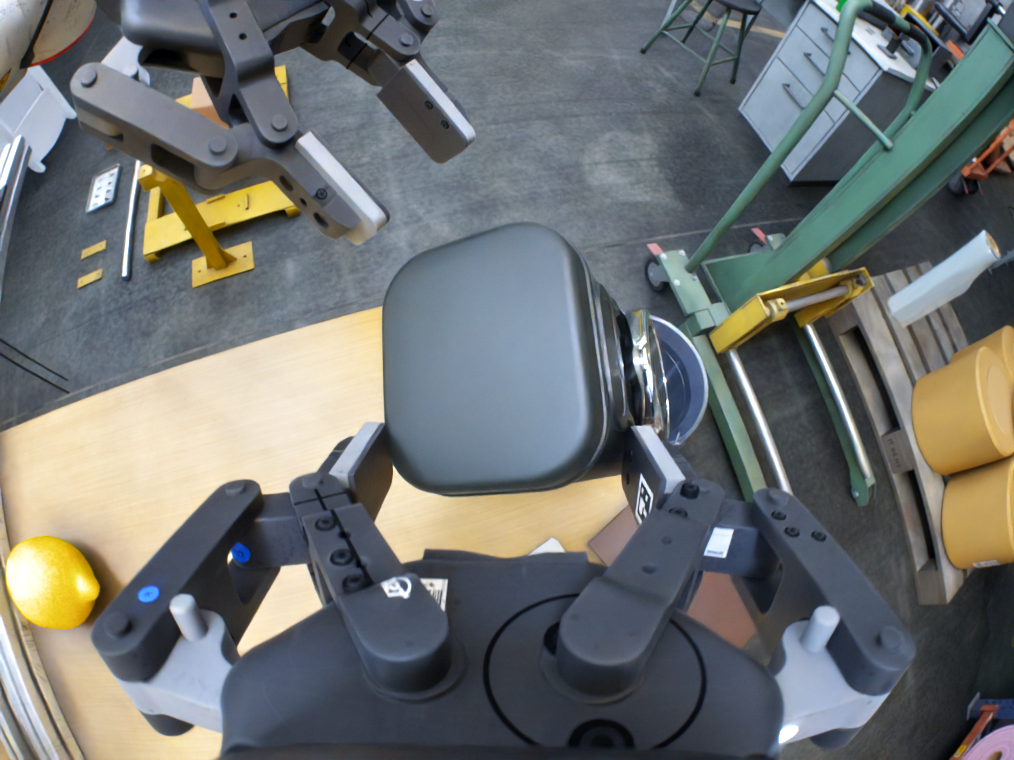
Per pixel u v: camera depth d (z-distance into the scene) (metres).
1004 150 2.816
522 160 1.447
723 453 1.207
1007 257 1.656
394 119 1.451
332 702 0.051
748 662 0.056
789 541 0.081
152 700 0.052
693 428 0.971
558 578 0.077
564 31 1.773
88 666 0.240
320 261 1.241
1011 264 2.000
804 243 0.859
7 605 0.219
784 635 0.066
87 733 0.214
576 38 1.763
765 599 0.090
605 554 0.324
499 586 0.075
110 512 0.287
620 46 1.789
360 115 1.444
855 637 0.054
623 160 1.510
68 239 1.165
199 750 0.238
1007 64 0.251
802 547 0.078
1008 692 0.979
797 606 0.073
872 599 0.061
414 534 0.320
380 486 0.136
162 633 0.058
